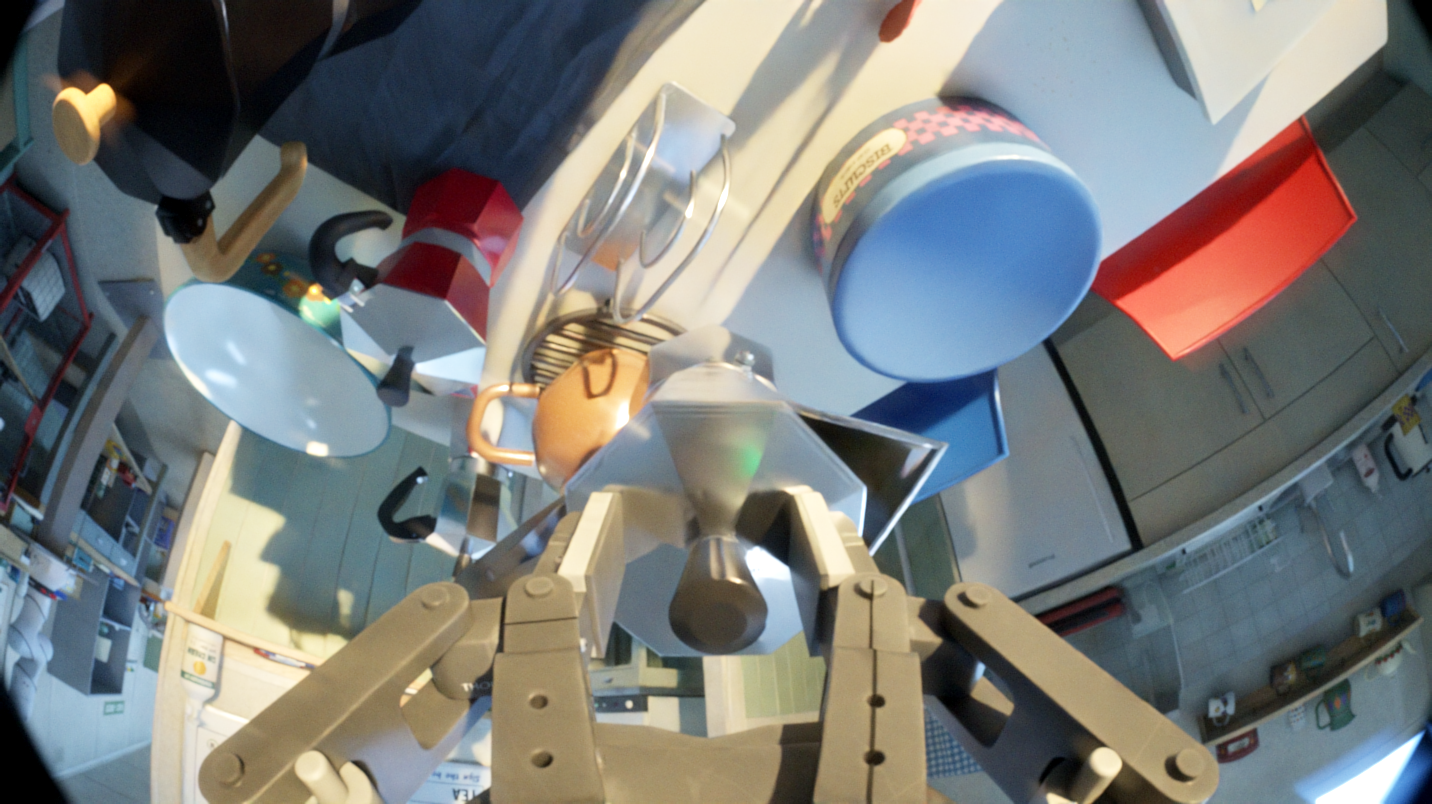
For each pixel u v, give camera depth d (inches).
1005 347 14.15
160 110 2.99
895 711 2.02
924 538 84.28
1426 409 21.71
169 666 22.66
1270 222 14.00
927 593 79.26
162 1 2.12
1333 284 28.54
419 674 2.43
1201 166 11.96
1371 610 21.61
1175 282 17.74
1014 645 2.58
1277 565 35.87
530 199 12.96
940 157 9.68
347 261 8.36
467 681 2.88
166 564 60.84
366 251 13.49
